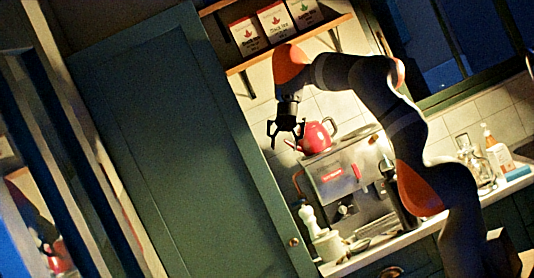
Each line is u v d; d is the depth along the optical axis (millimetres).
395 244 3984
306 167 4250
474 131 4598
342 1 4516
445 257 3579
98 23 4446
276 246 4080
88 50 3957
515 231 4058
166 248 4041
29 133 2018
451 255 3554
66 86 3658
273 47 4350
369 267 4025
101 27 4448
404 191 3544
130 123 3999
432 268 4044
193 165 4030
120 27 4454
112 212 2487
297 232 4074
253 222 4066
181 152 4023
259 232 4071
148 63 3986
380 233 4191
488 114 4596
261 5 4492
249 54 4371
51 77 2482
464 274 3537
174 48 3988
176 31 3984
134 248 2537
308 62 3967
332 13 4517
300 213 4256
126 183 4009
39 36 3541
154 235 4033
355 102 4547
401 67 3703
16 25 2345
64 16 4433
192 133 4020
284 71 3928
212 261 4066
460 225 3540
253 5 4489
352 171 4263
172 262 4047
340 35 4528
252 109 4516
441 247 3581
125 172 4005
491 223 4056
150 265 3661
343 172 4261
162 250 4040
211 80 4001
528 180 4003
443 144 4592
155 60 3987
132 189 4012
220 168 4039
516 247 4063
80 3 4433
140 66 3984
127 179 4008
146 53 3982
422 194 3512
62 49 4100
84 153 2472
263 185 4049
